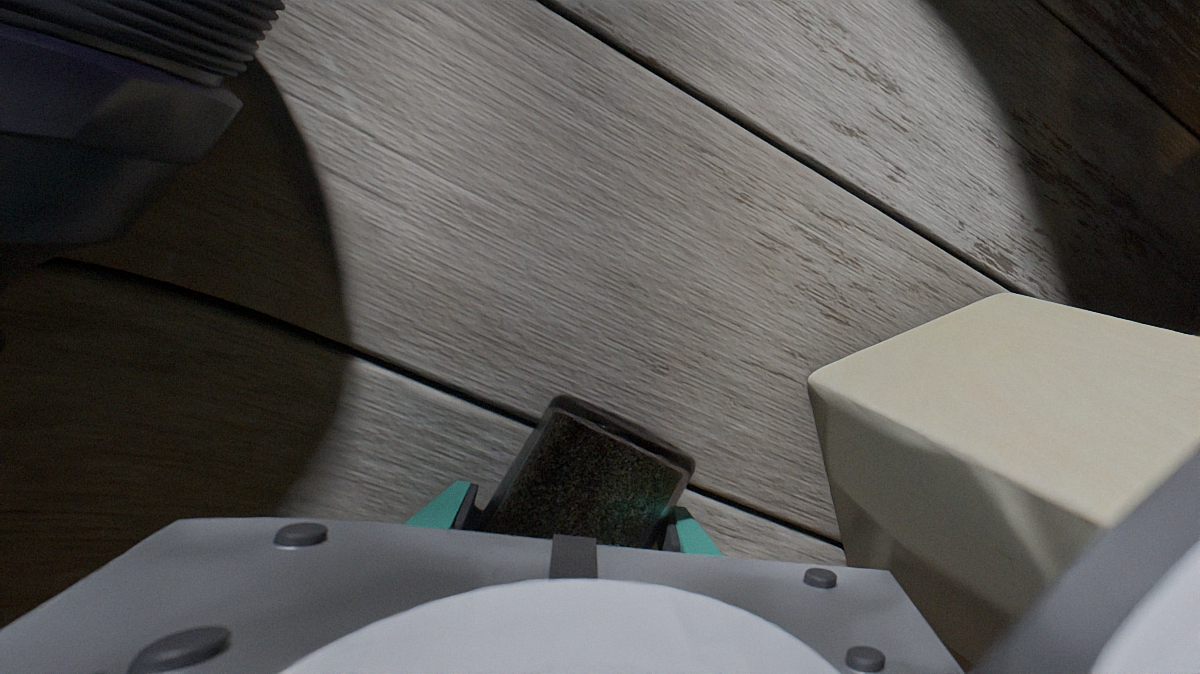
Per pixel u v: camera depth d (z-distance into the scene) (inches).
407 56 9.67
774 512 11.94
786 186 12.04
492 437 10.09
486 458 10.05
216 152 8.77
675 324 11.24
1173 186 16.10
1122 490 8.09
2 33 6.32
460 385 9.92
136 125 6.82
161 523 8.64
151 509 8.60
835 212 12.43
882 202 12.85
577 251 10.62
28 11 6.44
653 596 4.07
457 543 6.48
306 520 6.36
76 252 8.34
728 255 11.61
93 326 8.39
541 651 3.41
